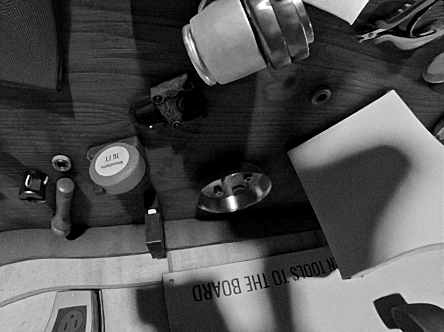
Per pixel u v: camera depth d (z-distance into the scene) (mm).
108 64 262
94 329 401
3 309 443
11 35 209
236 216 651
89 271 512
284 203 673
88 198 459
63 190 380
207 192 510
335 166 393
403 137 341
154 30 245
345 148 394
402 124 348
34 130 304
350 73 344
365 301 575
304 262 619
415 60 343
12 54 219
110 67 266
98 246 531
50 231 520
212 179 431
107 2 208
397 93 399
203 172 469
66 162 359
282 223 667
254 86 330
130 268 539
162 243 485
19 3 193
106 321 455
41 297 454
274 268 594
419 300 609
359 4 251
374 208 335
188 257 583
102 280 508
